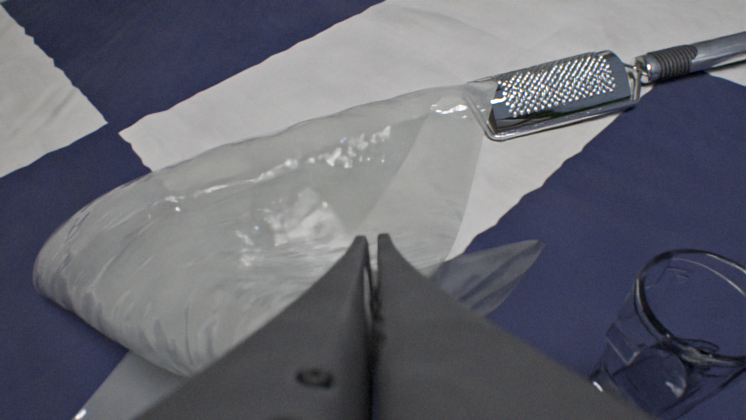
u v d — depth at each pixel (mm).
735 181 294
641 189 295
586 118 334
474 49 407
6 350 254
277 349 56
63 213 316
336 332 61
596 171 308
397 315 64
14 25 494
